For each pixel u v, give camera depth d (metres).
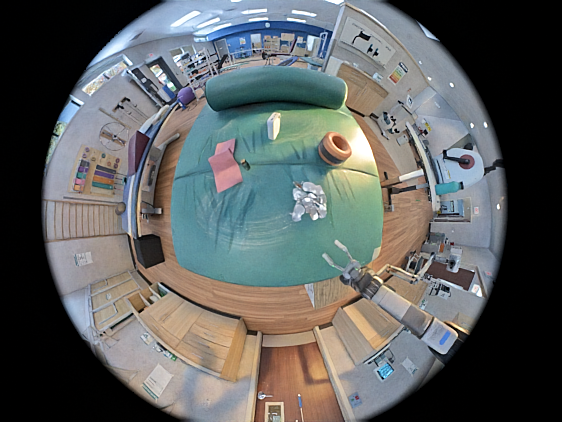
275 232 0.356
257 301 0.846
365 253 0.351
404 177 0.323
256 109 0.398
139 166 0.390
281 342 0.585
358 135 0.395
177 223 0.357
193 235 0.354
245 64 1.386
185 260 0.346
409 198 0.948
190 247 0.350
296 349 0.419
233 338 0.392
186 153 0.382
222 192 0.365
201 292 0.835
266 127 0.384
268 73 0.184
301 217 0.359
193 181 0.370
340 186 0.368
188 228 0.356
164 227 0.892
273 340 0.632
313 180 0.367
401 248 0.870
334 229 0.356
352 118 0.415
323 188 0.366
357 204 0.364
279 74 0.190
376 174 0.382
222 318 0.662
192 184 0.368
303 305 0.840
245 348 0.398
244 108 0.399
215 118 0.395
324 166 0.379
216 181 0.363
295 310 0.833
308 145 0.379
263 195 0.363
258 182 0.366
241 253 0.351
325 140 0.294
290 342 0.572
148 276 0.777
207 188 0.367
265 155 0.374
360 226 0.358
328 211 0.361
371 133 1.025
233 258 0.349
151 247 0.647
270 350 0.428
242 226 0.357
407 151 1.078
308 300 0.847
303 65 1.374
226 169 0.367
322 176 0.369
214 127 0.388
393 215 0.919
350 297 0.832
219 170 0.362
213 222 0.359
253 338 0.614
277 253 0.351
